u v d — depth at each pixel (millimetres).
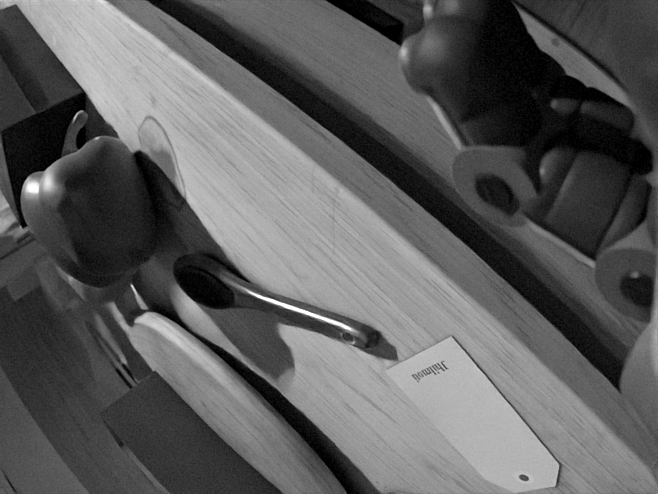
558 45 548
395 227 167
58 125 277
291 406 295
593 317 189
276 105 191
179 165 237
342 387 240
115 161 242
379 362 208
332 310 211
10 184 271
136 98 235
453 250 169
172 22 213
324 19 284
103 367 689
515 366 156
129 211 243
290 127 184
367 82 246
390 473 257
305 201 187
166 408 355
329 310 213
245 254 236
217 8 258
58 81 273
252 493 324
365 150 208
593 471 150
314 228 191
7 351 640
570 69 555
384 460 253
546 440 161
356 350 215
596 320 189
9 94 247
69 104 272
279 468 297
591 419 142
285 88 221
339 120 217
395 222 169
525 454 171
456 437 196
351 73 248
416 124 235
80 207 227
